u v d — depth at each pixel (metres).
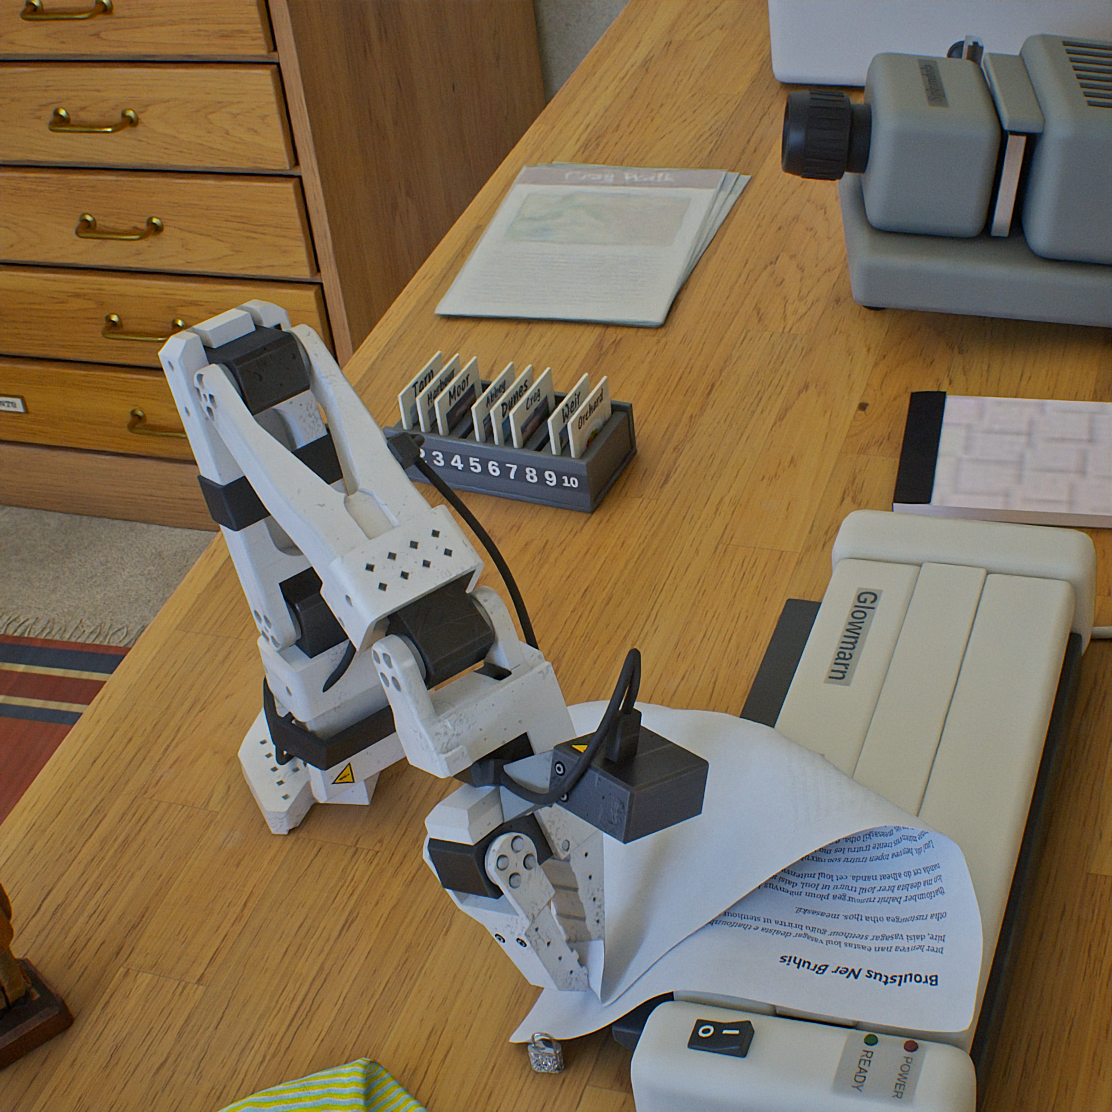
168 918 0.903
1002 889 0.780
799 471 1.135
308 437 0.843
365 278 2.271
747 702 0.932
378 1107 0.797
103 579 2.437
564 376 1.244
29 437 2.489
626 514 1.120
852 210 1.225
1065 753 0.928
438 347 1.289
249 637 1.066
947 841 0.749
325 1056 0.829
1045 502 1.070
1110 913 0.844
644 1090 0.733
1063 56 1.194
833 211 1.382
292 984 0.864
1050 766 0.875
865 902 0.776
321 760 0.888
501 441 1.135
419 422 1.163
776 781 0.803
